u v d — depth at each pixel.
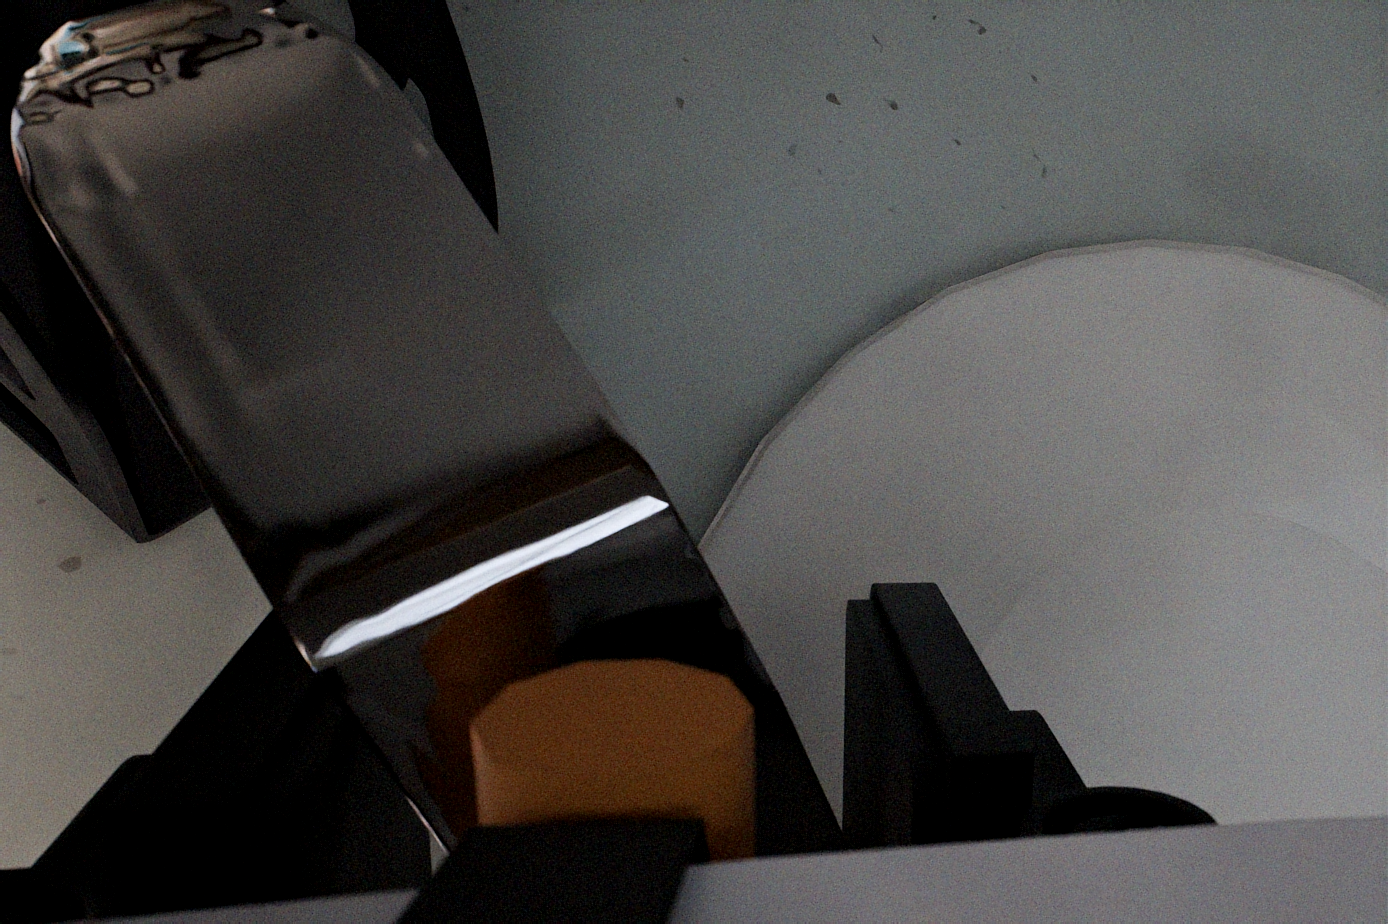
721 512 0.163
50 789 0.143
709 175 0.192
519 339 0.087
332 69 0.092
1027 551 0.191
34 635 0.146
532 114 0.183
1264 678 0.208
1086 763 0.190
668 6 0.196
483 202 0.144
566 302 0.178
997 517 0.186
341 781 0.085
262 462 0.082
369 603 0.080
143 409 0.154
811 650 0.166
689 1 0.198
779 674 0.164
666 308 0.184
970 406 0.185
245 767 0.076
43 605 0.146
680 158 0.191
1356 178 0.251
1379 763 0.214
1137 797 0.088
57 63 0.089
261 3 0.093
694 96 0.194
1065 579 0.196
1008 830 0.088
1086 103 0.226
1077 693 0.193
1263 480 0.213
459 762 0.084
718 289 0.188
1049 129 0.222
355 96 0.092
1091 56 0.229
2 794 0.141
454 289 0.088
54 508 0.149
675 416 0.181
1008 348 0.190
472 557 0.082
